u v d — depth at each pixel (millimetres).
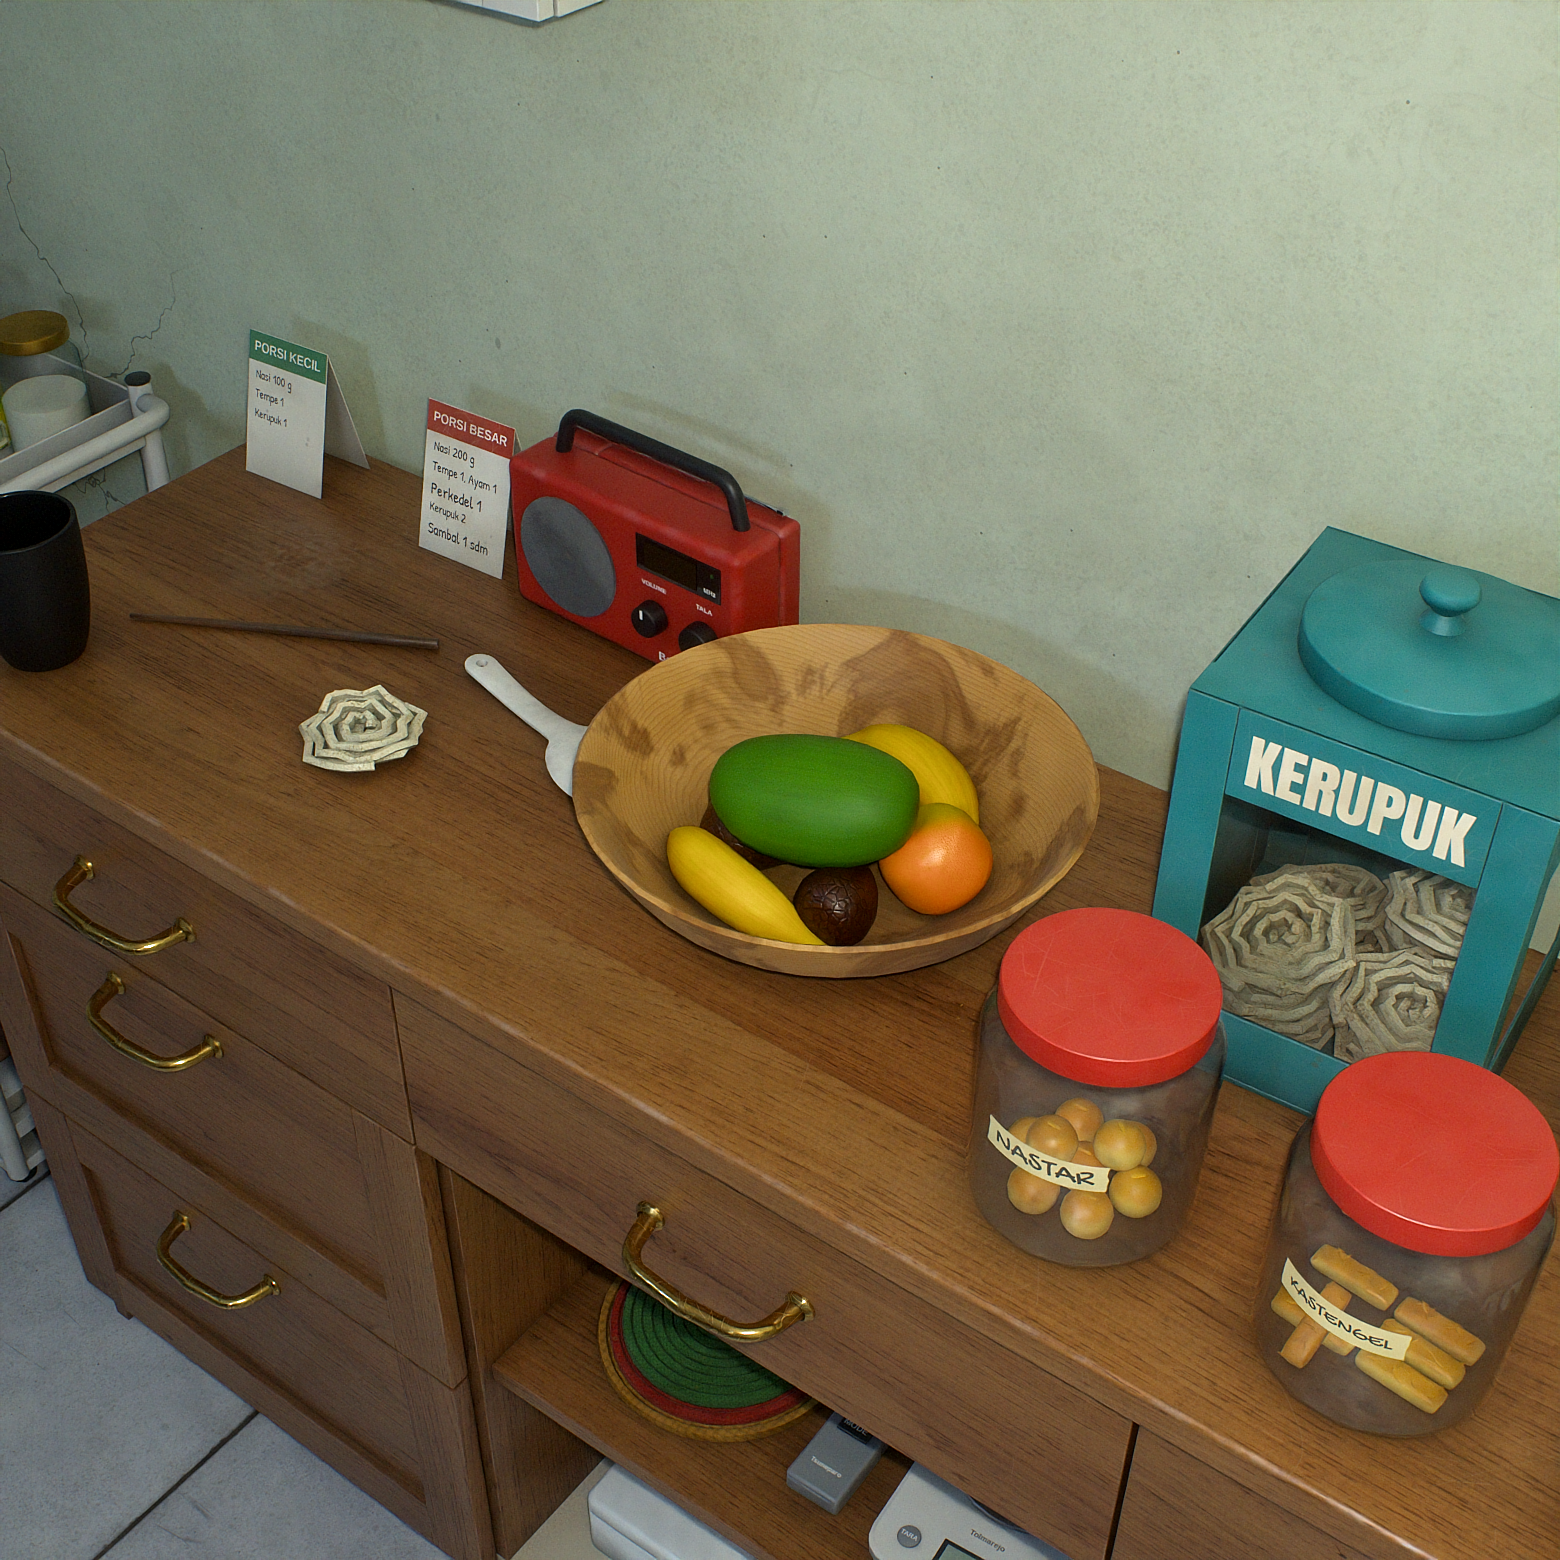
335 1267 1546
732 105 1308
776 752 1192
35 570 1386
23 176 1842
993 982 1208
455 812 1329
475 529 1547
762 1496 1455
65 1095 1718
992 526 1356
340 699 1402
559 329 1513
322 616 1508
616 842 1211
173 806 1332
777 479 1455
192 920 1387
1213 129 1114
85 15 1667
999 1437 1101
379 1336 1564
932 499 1376
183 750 1380
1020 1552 1401
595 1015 1184
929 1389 1119
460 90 1449
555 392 1552
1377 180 1071
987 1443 1111
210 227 1709
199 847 1301
